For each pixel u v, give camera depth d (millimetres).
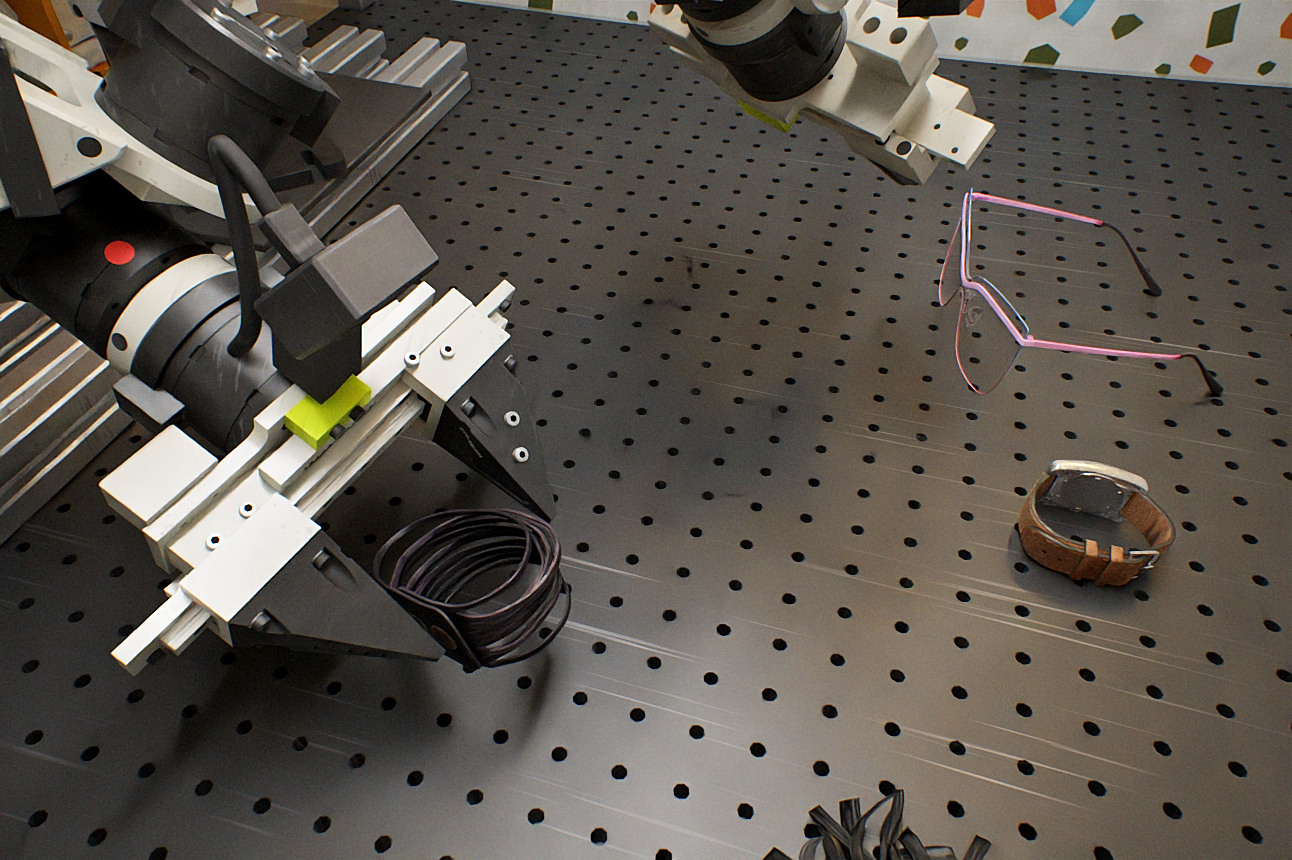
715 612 418
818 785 361
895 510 464
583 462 487
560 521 457
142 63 319
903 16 343
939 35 857
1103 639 411
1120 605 424
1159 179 703
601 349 556
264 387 334
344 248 281
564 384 532
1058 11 819
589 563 438
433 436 390
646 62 864
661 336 566
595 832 351
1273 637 413
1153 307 587
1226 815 356
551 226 657
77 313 339
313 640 325
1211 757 373
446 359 369
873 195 693
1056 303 591
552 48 886
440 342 371
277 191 595
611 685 391
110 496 309
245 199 347
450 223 659
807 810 354
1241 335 567
